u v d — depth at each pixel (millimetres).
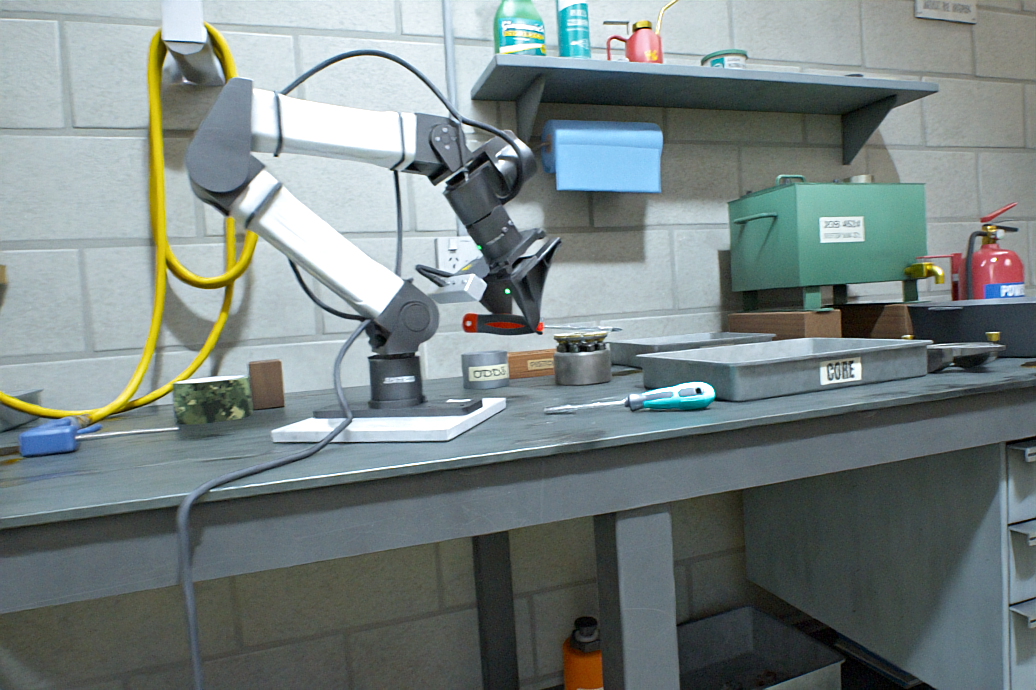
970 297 1669
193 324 1209
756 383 794
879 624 1081
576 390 1007
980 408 810
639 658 675
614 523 668
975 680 921
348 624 1312
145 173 1178
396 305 755
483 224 814
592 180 1325
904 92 1494
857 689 1315
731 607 1599
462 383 1214
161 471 609
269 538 553
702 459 685
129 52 1163
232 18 1215
